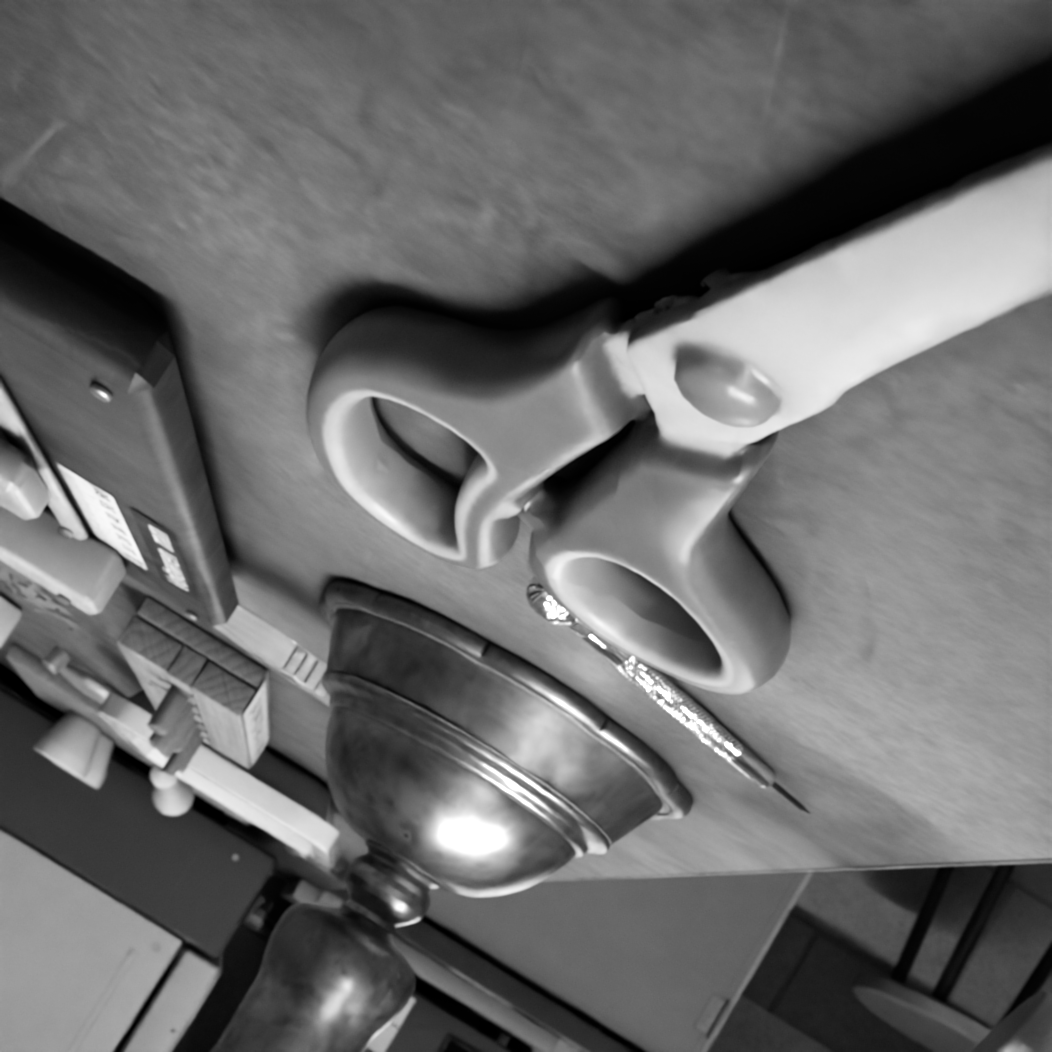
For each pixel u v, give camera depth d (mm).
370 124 181
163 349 276
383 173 190
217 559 407
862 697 264
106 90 213
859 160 138
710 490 189
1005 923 3068
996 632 211
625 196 165
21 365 302
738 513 223
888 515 197
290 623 500
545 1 143
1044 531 179
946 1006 2405
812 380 158
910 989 2441
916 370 164
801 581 233
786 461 200
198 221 237
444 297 212
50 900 1636
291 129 193
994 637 213
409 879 407
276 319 256
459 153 176
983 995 3058
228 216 229
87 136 231
